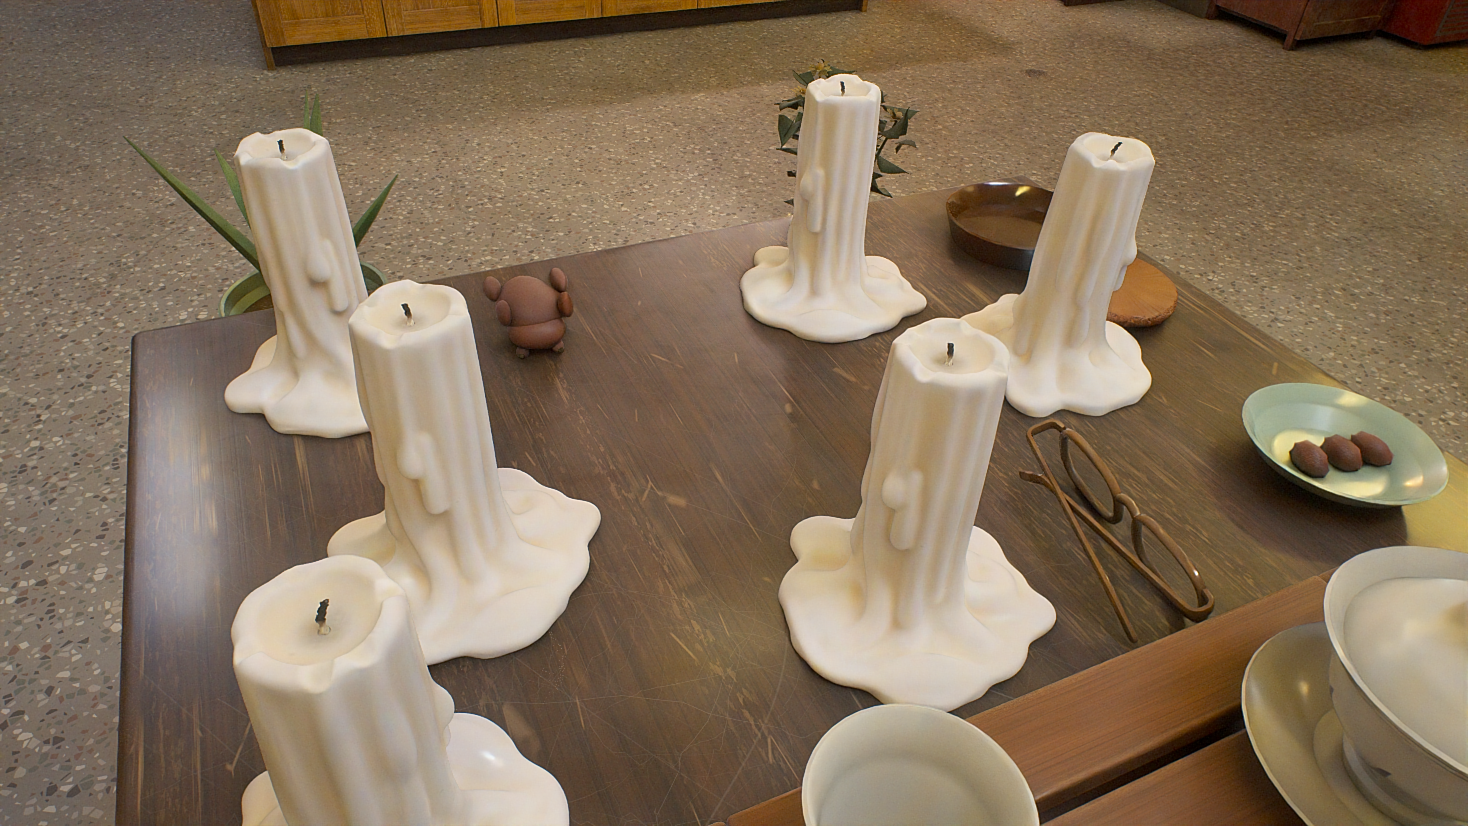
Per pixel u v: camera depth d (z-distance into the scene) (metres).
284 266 0.509
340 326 0.541
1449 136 2.912
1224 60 3.382
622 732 0.402
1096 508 0.514
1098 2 3.873
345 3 2.889
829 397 0.586
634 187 2.411
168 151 2.459
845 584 0.447
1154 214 2.416
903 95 2.986
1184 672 0.361
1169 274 0.722
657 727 0.404
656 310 0.654
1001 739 0.336
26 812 1.102
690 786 0.384
